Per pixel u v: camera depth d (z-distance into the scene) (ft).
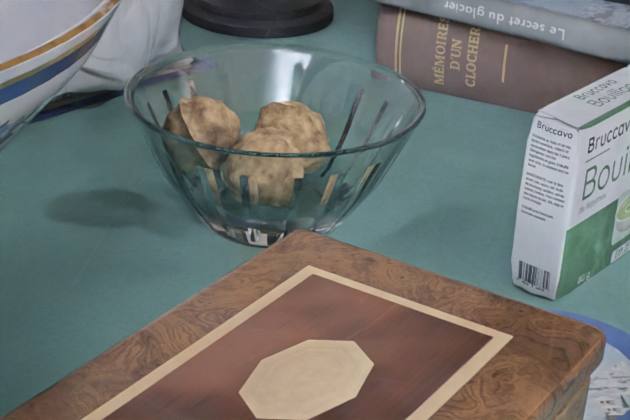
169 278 1.732
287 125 1.866
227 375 1.113
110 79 2.176
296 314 1.206
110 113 2.202
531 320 1.223
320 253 1.317
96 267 1.747
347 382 1.110
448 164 2.095
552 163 1.655
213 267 1.765
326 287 1.253
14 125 1.290
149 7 2.200
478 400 1.103
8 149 2.055
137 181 1.981
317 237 1.346
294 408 1.073
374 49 2.545
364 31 2.635
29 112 1.293
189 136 1.787
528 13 2.113
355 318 1.206
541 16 2.103
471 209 1.958
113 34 2.145
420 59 2.331
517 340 1.190
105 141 2.102
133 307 1.663
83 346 1.577
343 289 1.251
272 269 1.283
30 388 1.492
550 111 1.669
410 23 2.316
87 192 1.940
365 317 1.208
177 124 1.801
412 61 2.340
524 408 1.097
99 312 1.648
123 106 2.231
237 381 1.105
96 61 2.139
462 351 1.165
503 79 2.282
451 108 2.303
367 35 2.615
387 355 1.153
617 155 1.722
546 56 2.234
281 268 1.286
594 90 1.745
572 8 2.120
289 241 1.336
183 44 2.510
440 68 2.323
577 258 1.726
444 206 1.962
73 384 1.091
